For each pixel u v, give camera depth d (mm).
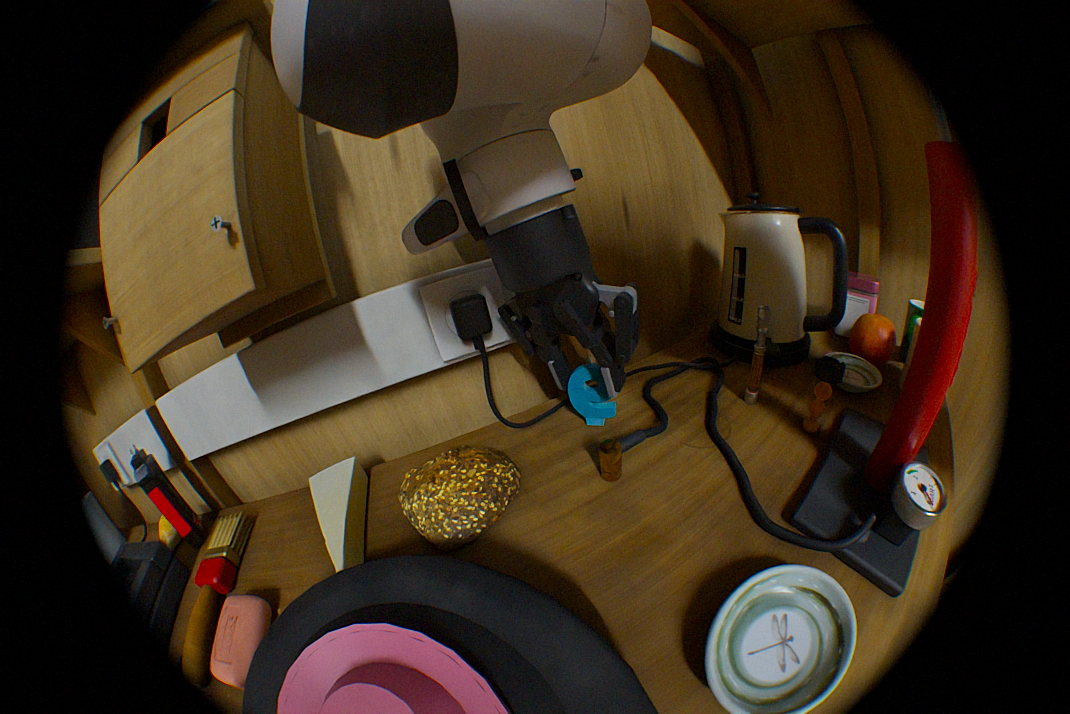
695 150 386
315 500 195
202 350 184
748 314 308
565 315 207
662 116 339
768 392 255
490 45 50
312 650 56
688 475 198
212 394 177
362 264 259
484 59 55
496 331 296
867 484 95
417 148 240
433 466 219
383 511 218
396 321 259
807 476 144
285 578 131
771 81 248
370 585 111
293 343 217
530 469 250
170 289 61
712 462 201
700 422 251
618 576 138
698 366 333
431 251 286
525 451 275
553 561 159
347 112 52
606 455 204
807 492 125
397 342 265
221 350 200
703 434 235
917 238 132
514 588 110
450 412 353
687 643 82
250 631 58
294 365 223
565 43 60
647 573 134
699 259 461
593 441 269
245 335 176
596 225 357
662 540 153
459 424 364
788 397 235
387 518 210
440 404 345
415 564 127
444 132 136
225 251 77
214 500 189
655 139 349
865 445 122
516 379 378
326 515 178
